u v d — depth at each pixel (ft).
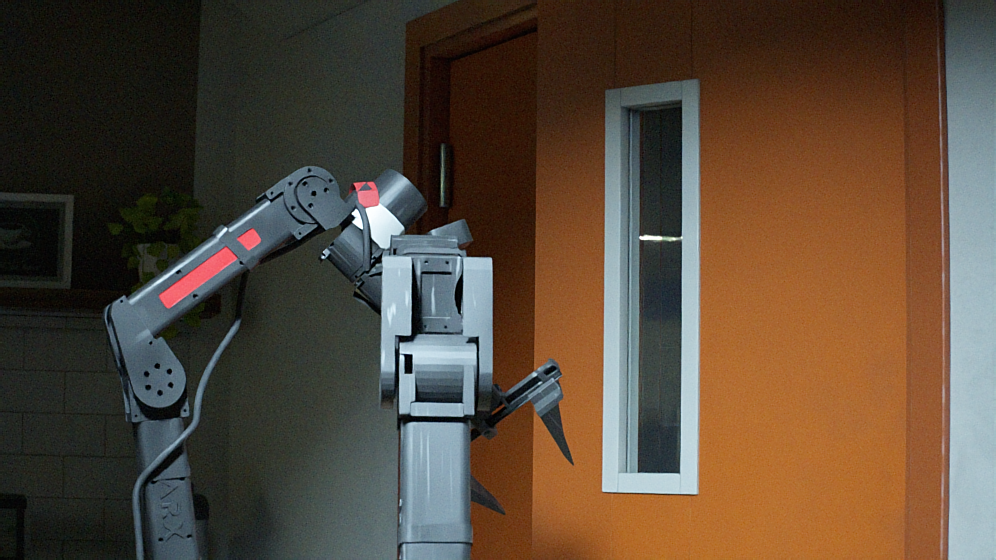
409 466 4.517
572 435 8.858
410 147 11.662
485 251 11.103
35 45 14.097
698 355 8.423
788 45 8.246
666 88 8.631
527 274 10.654
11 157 13.985
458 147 11.474
